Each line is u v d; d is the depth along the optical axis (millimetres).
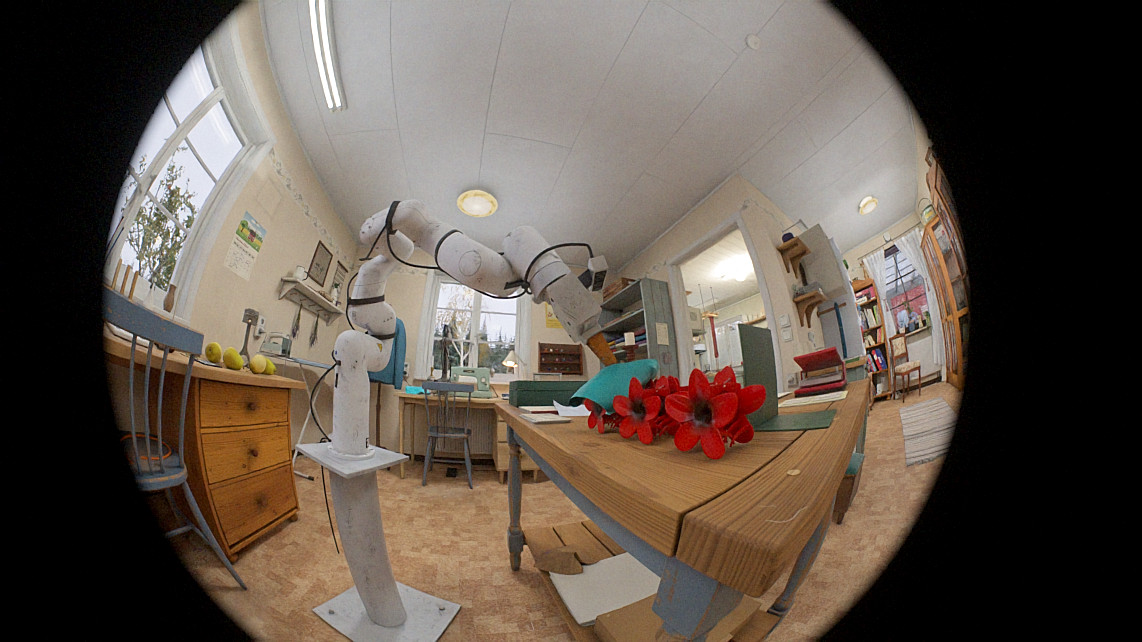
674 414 187
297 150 992
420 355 2380
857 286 1460
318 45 364
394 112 1057
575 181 1782
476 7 495
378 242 512
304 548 382
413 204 469
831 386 209
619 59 783
